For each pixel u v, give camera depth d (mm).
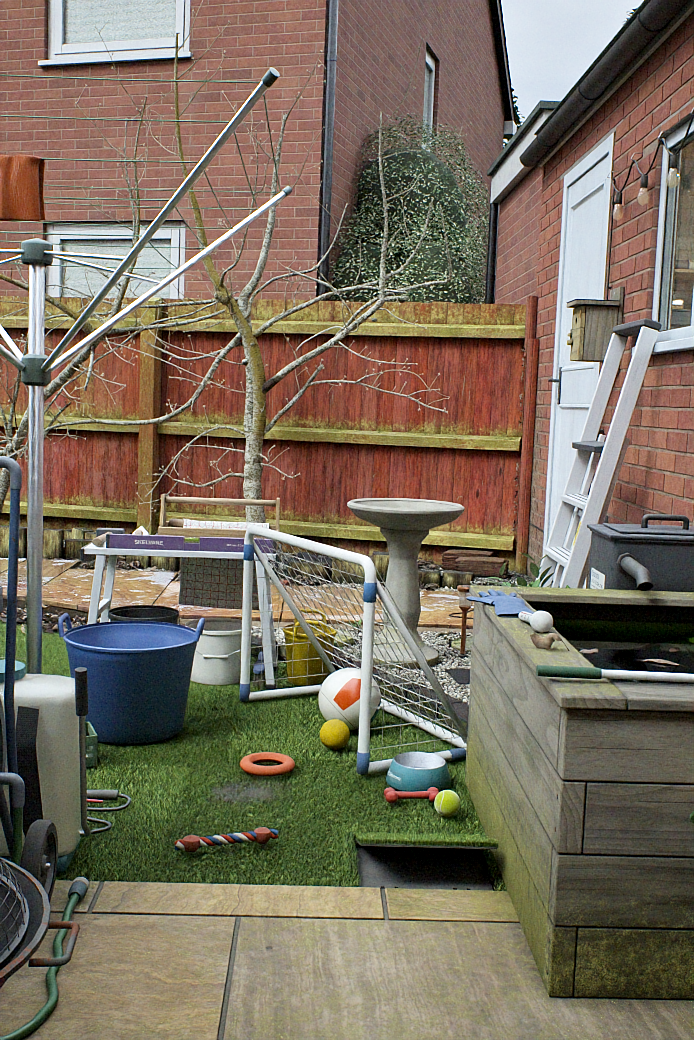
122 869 2427
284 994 1942
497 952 2120
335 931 2180
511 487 6390
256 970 2020
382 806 2889
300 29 7762
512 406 6383
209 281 8134
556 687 1950
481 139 13384
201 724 3554
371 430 6609
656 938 1957
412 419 6536
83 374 7090
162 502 4018
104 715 3266
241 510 6862
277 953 2085
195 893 2322
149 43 8136
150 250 8325
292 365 6184
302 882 2398
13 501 2095
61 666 4219
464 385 6452
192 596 4219
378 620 4941
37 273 3183
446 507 4345
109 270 3374
